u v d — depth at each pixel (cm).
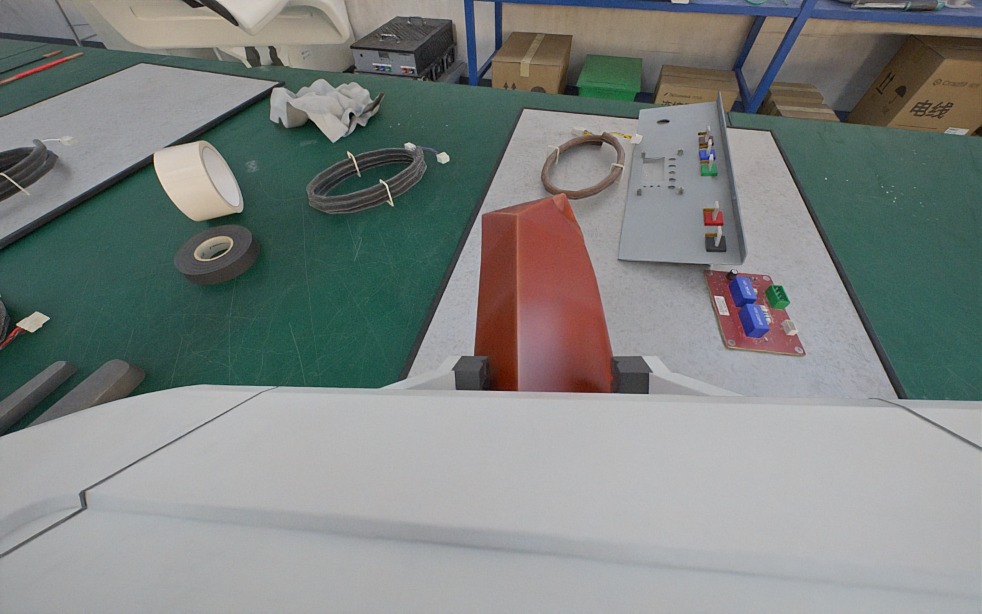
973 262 40.6
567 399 6.9
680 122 57.0
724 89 175.7
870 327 34.0
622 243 41.7
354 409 7.0
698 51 209.1
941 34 176.7
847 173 52.1
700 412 6.1
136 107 69.3
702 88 177.9
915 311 36.5
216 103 69.7
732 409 6.2
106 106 69.8
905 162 53.6
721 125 52.6
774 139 56.5
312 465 5.3
